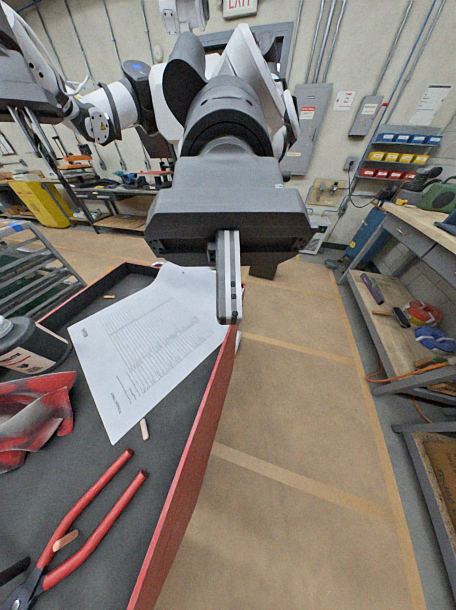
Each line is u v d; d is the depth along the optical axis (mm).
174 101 119
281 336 1350
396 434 874
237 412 958
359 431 887
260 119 102
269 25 1254
